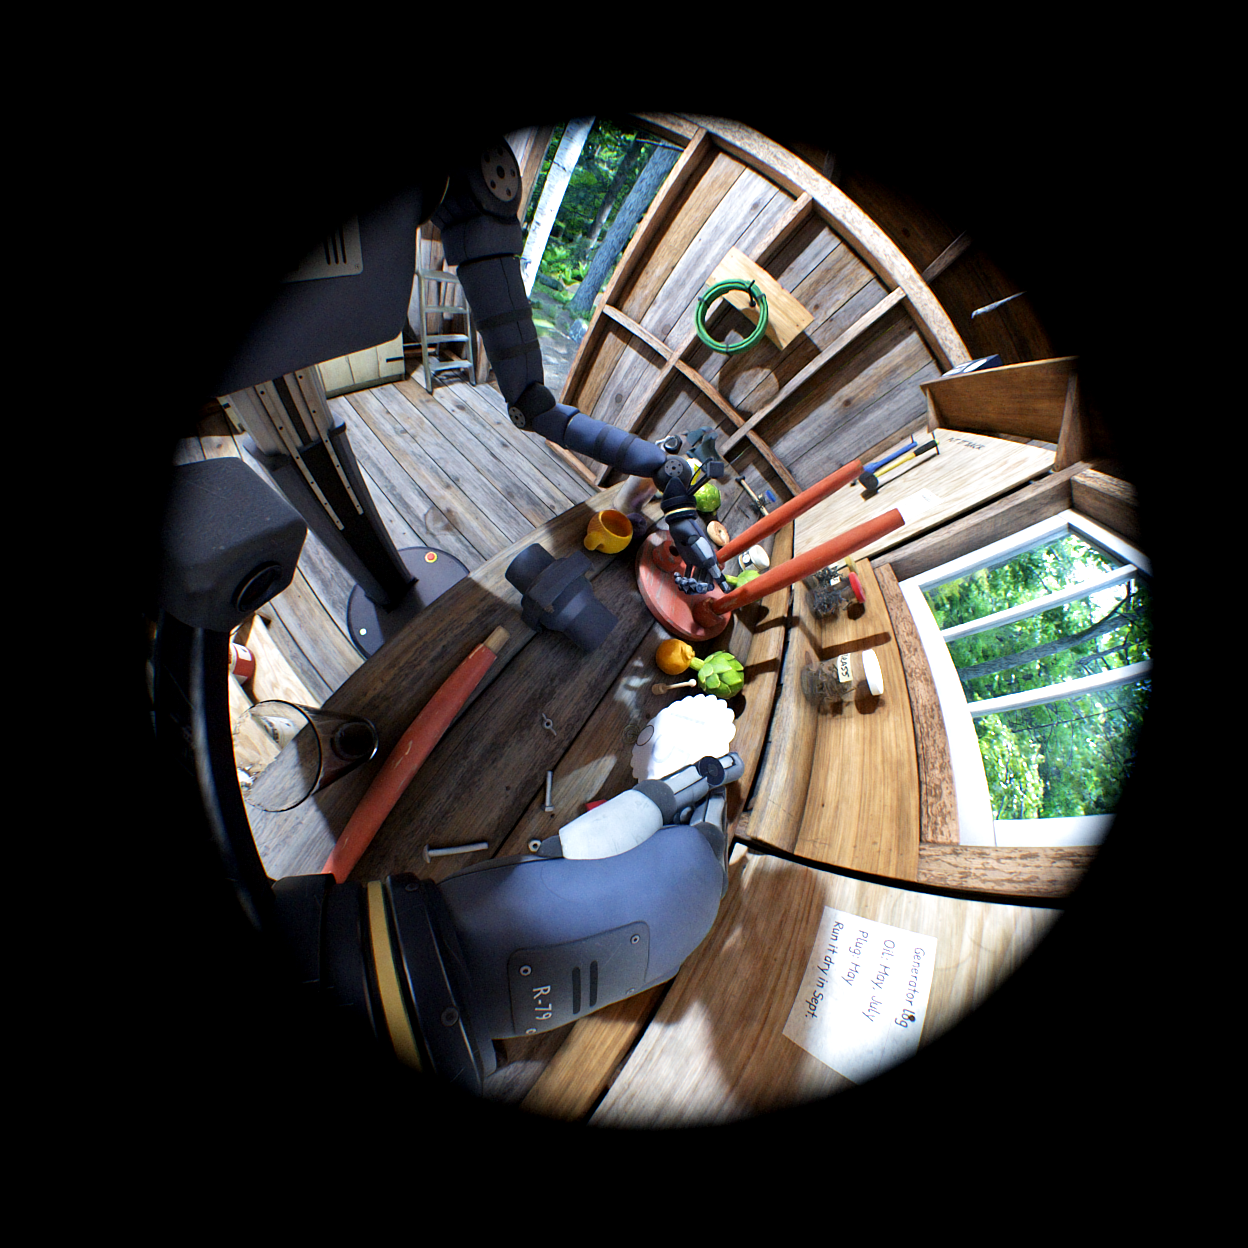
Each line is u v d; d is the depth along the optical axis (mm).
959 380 299
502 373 259
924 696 244
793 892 194
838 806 240
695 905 54
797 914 169
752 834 218
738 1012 105
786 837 237
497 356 232
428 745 216
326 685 572
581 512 502
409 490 974
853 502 753
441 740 263
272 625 462
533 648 363
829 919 143
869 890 140
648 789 90
